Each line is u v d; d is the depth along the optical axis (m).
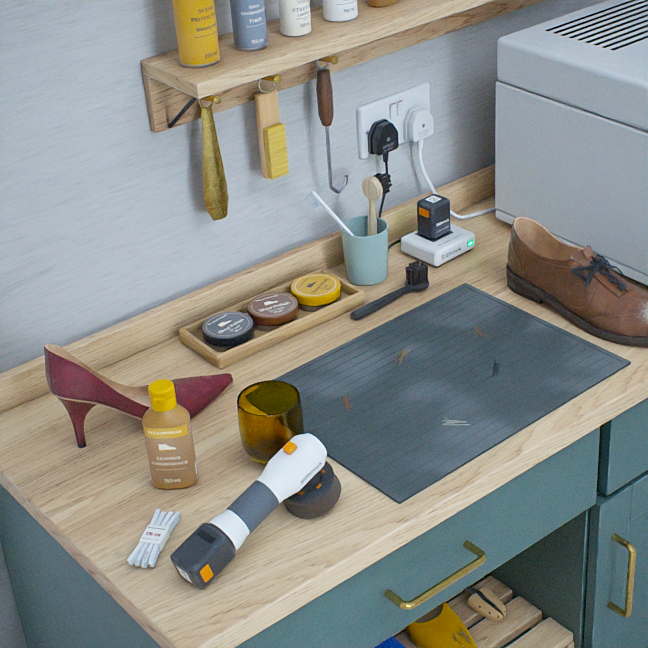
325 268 1.984
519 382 1.683
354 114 1.951
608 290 1.763
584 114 1.829
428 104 2.031
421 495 1.501
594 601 1.829
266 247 1.939
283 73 1.816
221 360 1.755
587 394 1.654
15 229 1.655
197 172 1.805
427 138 2.071
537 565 1.899
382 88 1.968
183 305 1.832
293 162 1.910
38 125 1.620
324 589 1.410
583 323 1.780
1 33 1.543
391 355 1.759
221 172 1.780
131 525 1.489
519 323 1.809
